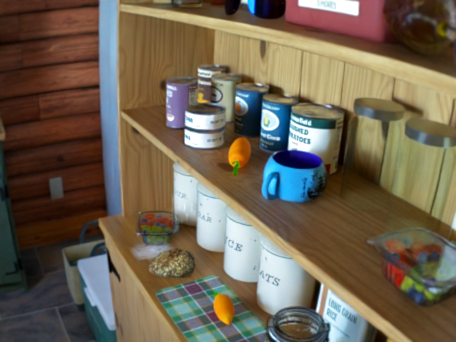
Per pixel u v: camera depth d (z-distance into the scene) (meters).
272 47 1.095
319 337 0.698
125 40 1.191
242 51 1.210
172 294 1.072
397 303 0.553
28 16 2.177
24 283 2.232
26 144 2.444
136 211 1.410
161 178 1.411
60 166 2.609
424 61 0.464
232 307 0.982
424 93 0.745
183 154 0.976
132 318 1.303
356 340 0.848
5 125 2.351
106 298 1.765
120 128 1.283
